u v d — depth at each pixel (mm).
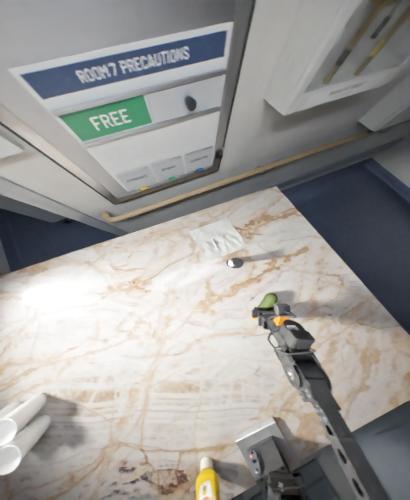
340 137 891
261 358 520
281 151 780
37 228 1534
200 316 557
